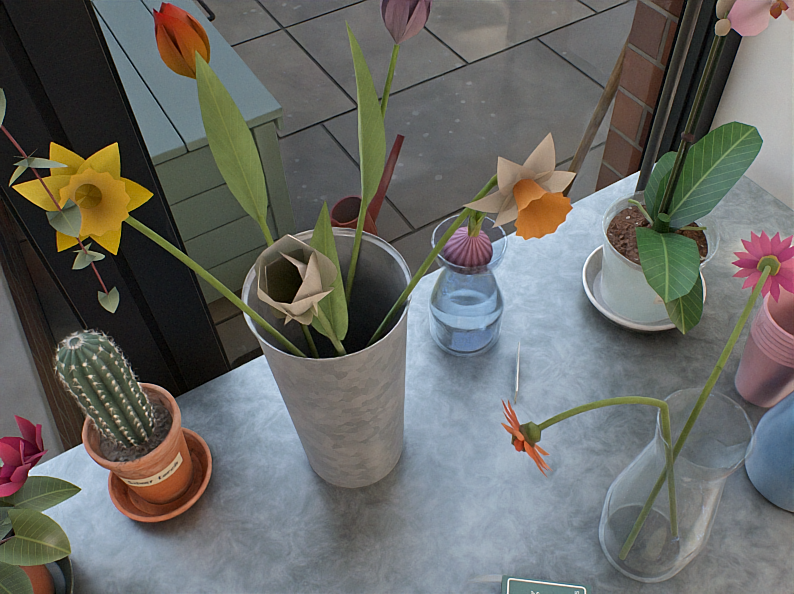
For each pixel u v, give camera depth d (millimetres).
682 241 696
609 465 696
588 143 1533
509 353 781
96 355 533
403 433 725
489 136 2381
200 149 1588
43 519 537
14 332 1352
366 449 631
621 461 698
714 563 634
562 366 768
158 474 630
